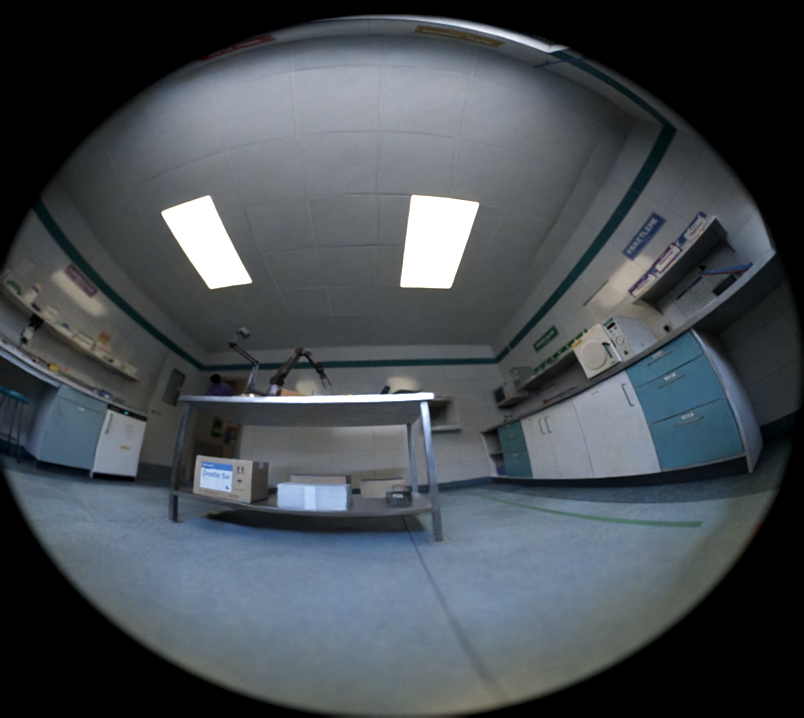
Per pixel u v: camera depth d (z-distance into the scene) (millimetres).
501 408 3387
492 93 599
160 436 2132
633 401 945
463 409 3352
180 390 2659
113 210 848
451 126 917
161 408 2240
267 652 123
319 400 1164
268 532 929
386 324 3325
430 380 3590
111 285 1414
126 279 1622
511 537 748
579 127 678
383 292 2689
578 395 1422
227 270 2019
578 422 1402
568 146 883
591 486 1203
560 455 1551
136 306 1880
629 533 407
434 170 1297
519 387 2734
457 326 3460
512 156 1100
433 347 3944
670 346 701
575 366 2068
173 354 2684
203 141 716
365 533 1047
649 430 811
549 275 2302
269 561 574
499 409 3376
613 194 1077
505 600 308
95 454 942
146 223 1173
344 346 3836
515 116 752
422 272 2385
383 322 3274
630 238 1123
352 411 1365
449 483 2747
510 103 652
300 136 927
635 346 1017
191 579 301
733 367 482
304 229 1759
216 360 3542
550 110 619
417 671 112
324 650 163
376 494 1334
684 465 551
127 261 1454
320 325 3226
